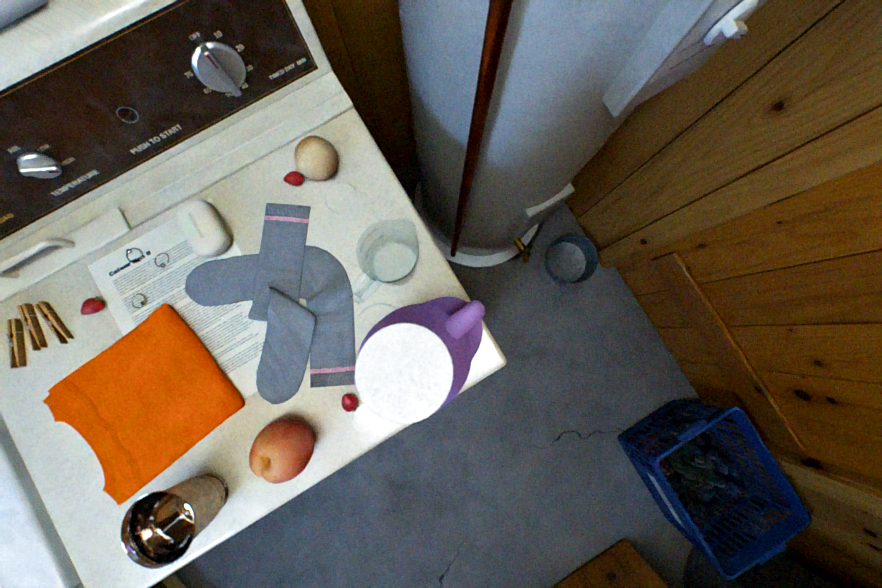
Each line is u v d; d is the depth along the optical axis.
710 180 0.832
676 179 0.917
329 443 0.493
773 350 0.964
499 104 0.497
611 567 1.263
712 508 1.376
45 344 0.496
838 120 0.574
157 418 0.472
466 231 1.114
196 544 0.478
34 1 0.354
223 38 0.438
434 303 0.389
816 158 0.614
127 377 0.485
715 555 1.275
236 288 0.507
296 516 1.345
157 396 0.478
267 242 0.515
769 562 1.164
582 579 1.284
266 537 1.337
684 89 0.773
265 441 0.424
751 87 0.658
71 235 0.505
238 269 0.510
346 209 0.524
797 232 0.748
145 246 0.513
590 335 1.430
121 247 0.512
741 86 0.672
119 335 0.501
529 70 0.422
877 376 0.758
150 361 0.487
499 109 0.507
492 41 0.337
